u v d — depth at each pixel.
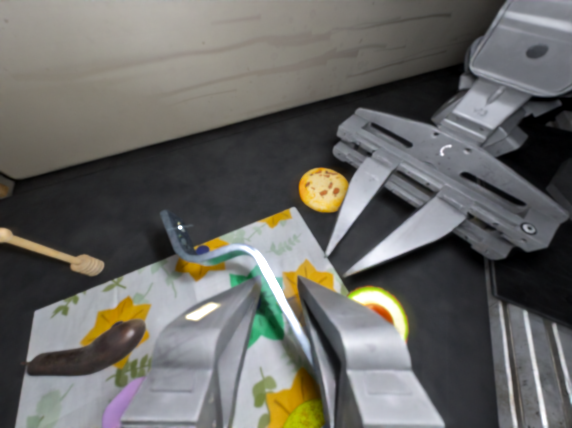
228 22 0.291
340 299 0.089
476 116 0.129
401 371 0.058
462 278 0.252
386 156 0.148
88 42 0.247
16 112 0.267
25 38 0.225
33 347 0.208
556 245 0.229
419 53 0.496
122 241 0.275
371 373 0.058
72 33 0.237
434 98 0.490
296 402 0.187
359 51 0.419
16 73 0.241
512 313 0.206
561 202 0.258
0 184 0.311
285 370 0.200
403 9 0.391
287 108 0.453
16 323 0.220
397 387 0.054
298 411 0.159
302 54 0.373
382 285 0.247
